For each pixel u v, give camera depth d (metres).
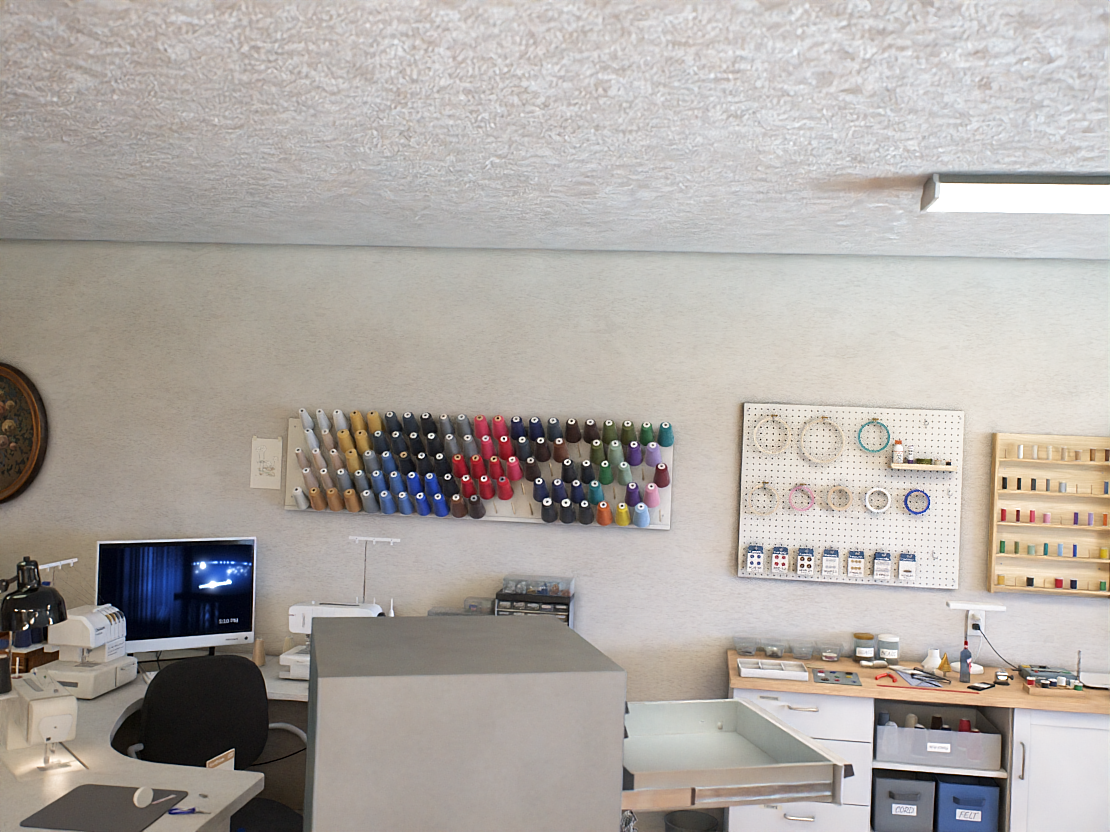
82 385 4.799
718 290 4.439
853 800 3.849
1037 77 2.143
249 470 4.692
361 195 3.566
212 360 4.721
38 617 2.977
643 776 2.610
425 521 4.586
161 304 4.756
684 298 4.456
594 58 2.135
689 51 2.073
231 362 4.710
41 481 4.818
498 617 3.157
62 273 4.819
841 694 3.836
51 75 2.388
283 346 4.680
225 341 4.715
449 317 4.585
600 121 2.579
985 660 4.280
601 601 4.483
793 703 3.882
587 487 4.483
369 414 4.495
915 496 4.297
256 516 4.684
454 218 3.912
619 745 2.534
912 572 4.278
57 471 4.809
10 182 3.582
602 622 4.481
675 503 4.449
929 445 4.293
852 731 3.853
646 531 4.463
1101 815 3.740
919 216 3.546
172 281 4.751
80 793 2.914
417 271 4.606
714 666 4.419
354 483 4.595
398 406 4.609
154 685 3.692
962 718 4.079
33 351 4.832
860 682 3.902
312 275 4.667
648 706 3.248
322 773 2.359
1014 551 4.235
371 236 4.381
